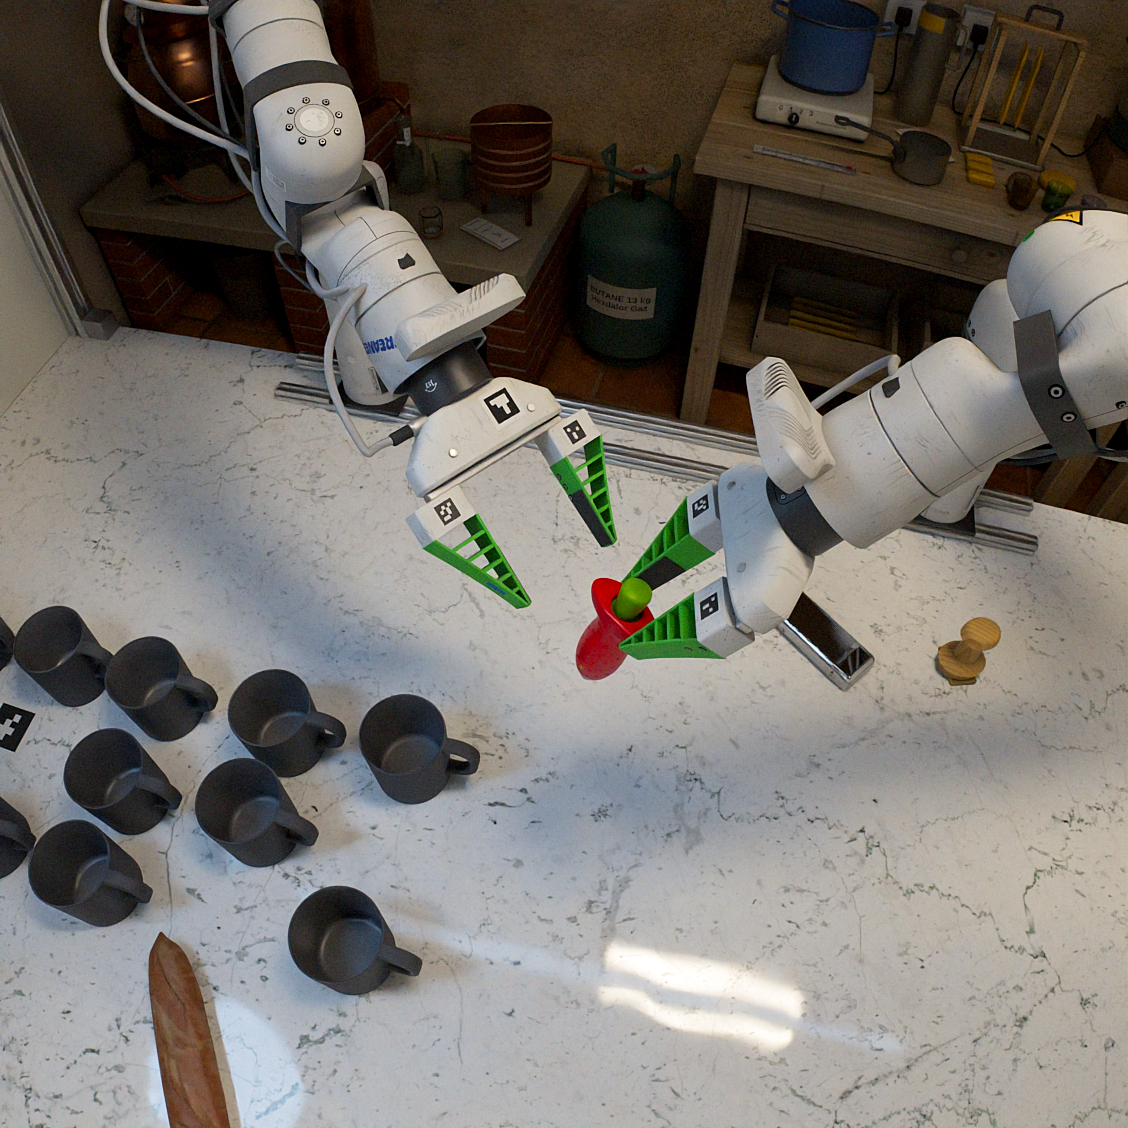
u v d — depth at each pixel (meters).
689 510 0.552
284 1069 0.683
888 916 0.776
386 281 0.525
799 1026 0.717
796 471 0.405
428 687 0.916
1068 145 1.805
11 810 0.769
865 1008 0.725
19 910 0.749
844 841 0.822
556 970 0.746
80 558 1.006
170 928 0.752
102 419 1.151
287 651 0.937
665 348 2.401
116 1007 0.704
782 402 0.428
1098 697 0.919
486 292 0.506
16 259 1.109
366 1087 0.679
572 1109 0.674
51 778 0.834
